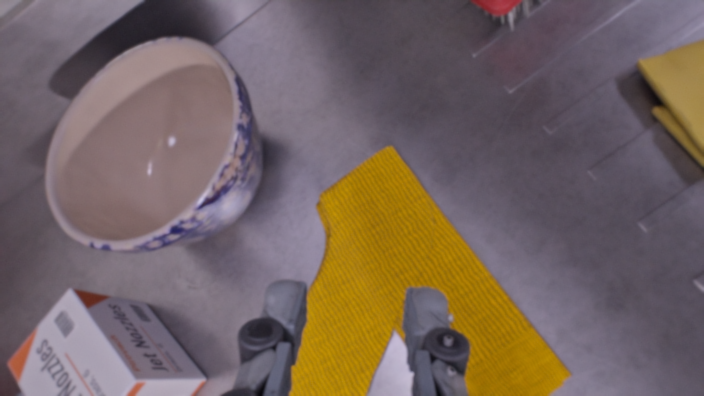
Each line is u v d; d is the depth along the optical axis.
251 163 0.422
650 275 0.357
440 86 0.465
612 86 0.410
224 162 0.378
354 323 0.408
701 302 0.342
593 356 0.352
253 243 0.473
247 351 0.135
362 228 0.427
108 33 0.506
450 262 0.399
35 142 0.561
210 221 0.408
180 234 0.387
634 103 0.402
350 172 0.449
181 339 0.464
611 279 0.364
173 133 0.529
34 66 0.493
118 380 0.363
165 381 0.390
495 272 0.393
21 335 0.528
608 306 0.359
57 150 0.448
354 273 0.420
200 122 0.526
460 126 0.445
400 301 0.395
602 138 0.401
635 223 0.372
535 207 0.400
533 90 0.434
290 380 0.137
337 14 0.537
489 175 0.421
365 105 0.485
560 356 0.358
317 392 0.399
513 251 0.394
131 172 0.509
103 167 0.485
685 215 0.363
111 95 0.478
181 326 0.468
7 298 0.552
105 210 0.463
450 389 0.125
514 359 0.361
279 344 0.136
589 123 0.409
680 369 0.333
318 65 0.521
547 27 0.450
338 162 0.473
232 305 0.458
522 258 0.390
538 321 0.371
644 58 0.409
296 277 0.447
